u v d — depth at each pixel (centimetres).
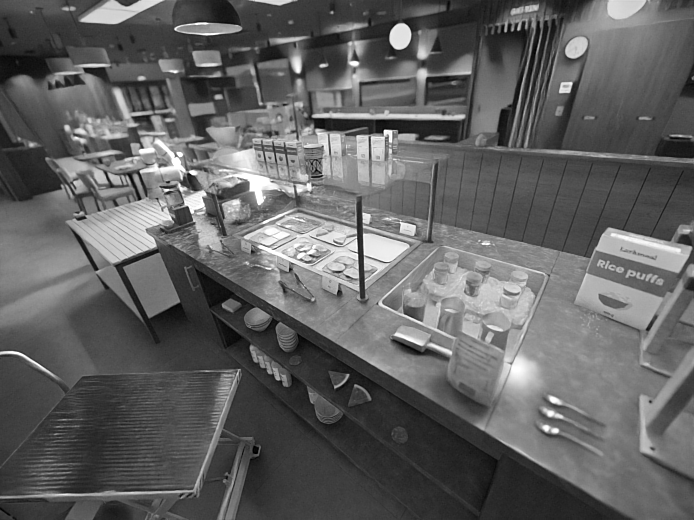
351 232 179.8
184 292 214.6
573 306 111.5
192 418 112.2
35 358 229.9
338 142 148.0
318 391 134.7
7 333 257.1
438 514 123.2
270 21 679.6
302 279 137.7
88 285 316.1
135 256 205.9
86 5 475.6
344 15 670.1
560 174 224.9
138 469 97.9
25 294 308.3
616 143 377.9
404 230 171.7
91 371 215.6
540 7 404.6
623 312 101.5
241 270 147.7
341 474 149.4
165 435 107.2
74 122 1041.6
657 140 354.5
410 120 623.9
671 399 65.3
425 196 304.3
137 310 236.8
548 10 402.4
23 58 880.7
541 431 73.6
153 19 590.9
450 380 85.4
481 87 515.4
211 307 191.2
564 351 94.0
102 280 287.0
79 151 932.7
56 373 215.9
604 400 79.5
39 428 112.4
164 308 237.0
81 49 404.9
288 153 137.5
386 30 793.1
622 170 202.1
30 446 106.7
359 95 926.9
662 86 334.9
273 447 162.6
